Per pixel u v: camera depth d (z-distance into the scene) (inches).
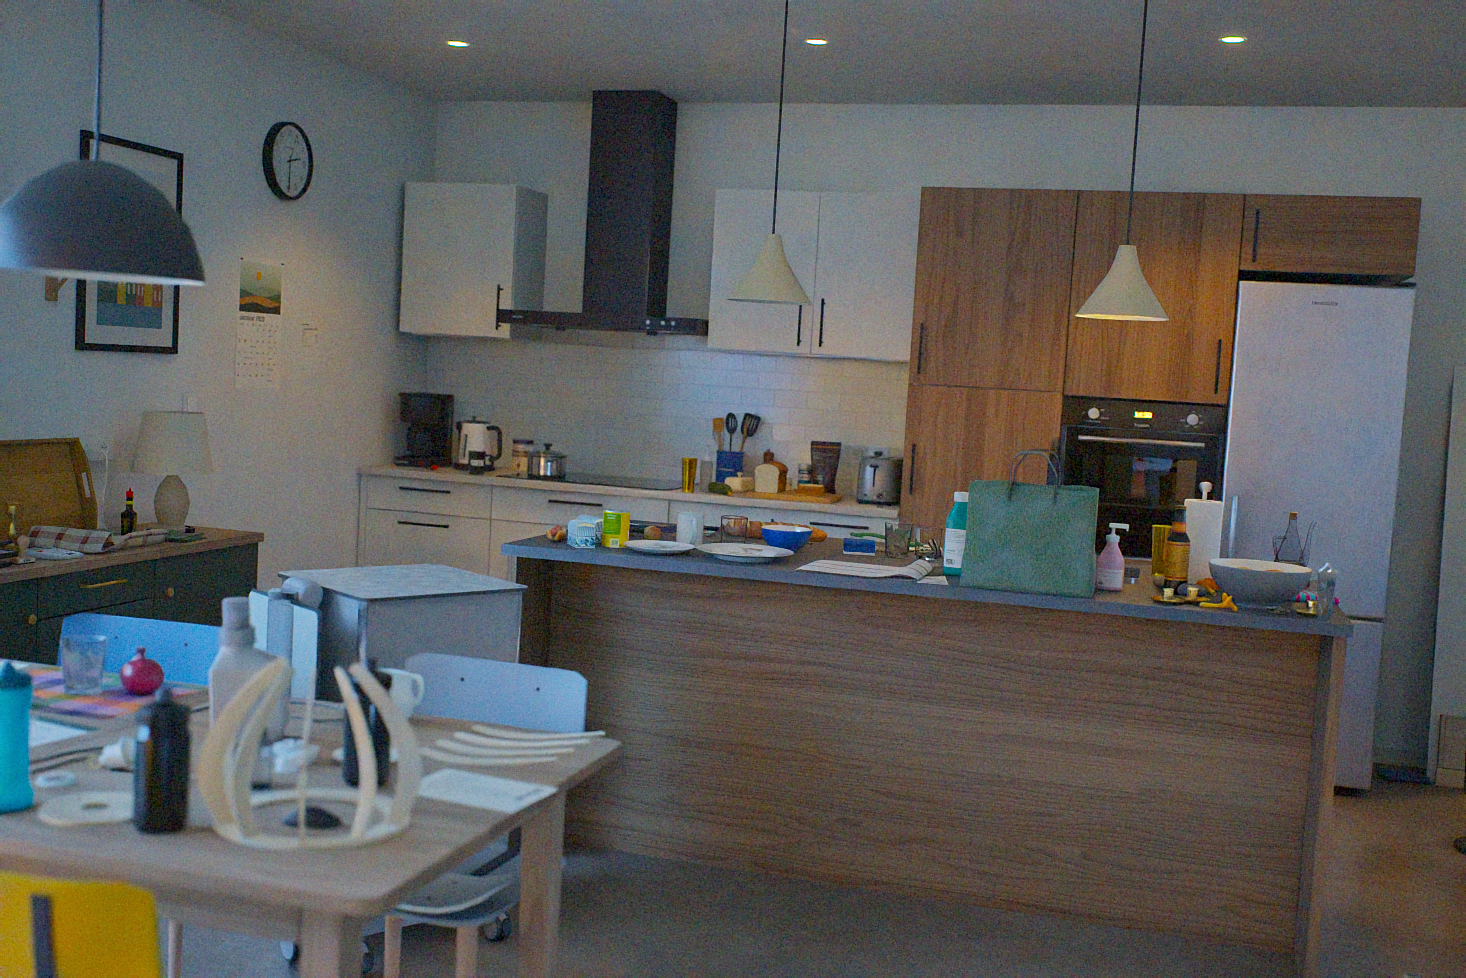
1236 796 154.28
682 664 170.44
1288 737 152.53
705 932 150.50
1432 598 234.84
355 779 91.47
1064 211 224.86
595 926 150.41
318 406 246.59
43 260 89.73
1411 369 233.82
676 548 166.44
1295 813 152.76
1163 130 242.12
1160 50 203.06
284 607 133.84
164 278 102.67
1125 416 224.06
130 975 67.44
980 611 160.59
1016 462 228.96
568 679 117.55
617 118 256.26
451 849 81.37
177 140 207.12
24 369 182.80
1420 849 192.82
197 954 138.00
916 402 232.74
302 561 245.53
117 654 129.71
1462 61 199.39
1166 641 155.36
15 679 82.82
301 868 77.08
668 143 261.09
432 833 83.89
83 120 189.26
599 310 259.15
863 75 231.42
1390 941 159.02
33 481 183.39
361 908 73.36
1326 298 212.60
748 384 263.45
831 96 250.42
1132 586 158.79
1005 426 229.12
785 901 160.61
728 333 250.01
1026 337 227.48
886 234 241.65
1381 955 154.82
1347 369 212.35
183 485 197.82
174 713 80.60
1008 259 227.57
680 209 265.70
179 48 206.04
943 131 251.99
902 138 253.98
